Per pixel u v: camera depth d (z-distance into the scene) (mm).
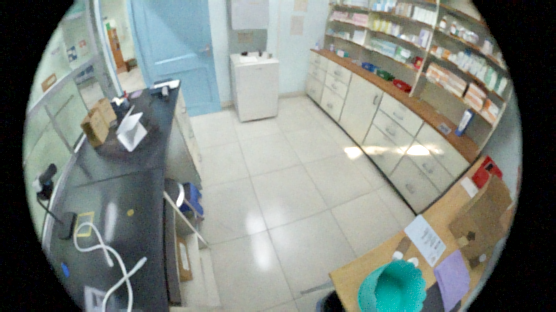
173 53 1916
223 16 1919
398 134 1509
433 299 345
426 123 1188
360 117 1982
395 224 1434
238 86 2100
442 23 863
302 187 1758
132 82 4017
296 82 2987
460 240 470
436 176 1164
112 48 4928
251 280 1128
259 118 2536
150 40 1687
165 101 1080
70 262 304
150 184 601
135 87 3707
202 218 1437
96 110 718
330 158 2061
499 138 741
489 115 728
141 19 1459
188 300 703
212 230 1401
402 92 1535
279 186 1761
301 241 1363
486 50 579
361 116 1961
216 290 982
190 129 1580
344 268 490
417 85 1386
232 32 2108
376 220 1480
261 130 2408
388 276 450
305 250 1307
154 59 1866
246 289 1077
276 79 2200
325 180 1826
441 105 1289
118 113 991
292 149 2154
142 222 488
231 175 1841
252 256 1264
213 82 2381
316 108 2896
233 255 1261
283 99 3080
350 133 2227
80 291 247
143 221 491
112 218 477
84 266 321
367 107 1833
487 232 336
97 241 402
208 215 1500
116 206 513
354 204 1615
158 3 1419
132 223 479
